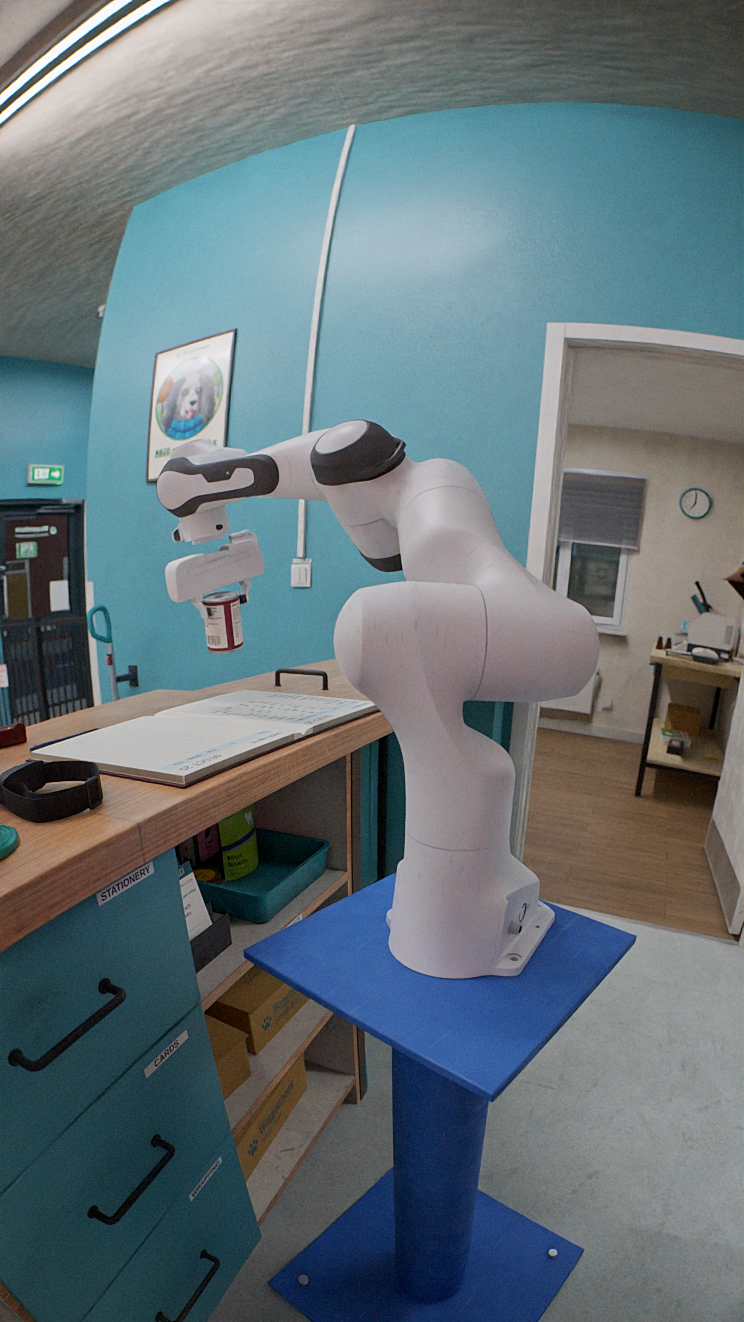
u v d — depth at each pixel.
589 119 0.918
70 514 4.148
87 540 2.261
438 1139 0.778
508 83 0.760
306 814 1.136
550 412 1.604
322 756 0.866
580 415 3.946
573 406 3.744
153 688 2.503
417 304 1.522
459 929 0.636
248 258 1.505
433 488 0.578
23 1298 0.470
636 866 2.871
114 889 0.571
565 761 4.467
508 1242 1.141
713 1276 1.082
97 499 2.156
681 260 1.229
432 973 0.651
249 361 1.739
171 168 1.100
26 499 3.610
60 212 1.110
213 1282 0.864
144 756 0.694
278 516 2.011
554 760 4.464
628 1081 1.602
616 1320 1.002
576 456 4.340
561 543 4.753
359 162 1.197
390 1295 1.016
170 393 1.851
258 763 0.725
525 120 0.974
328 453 0.591
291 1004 1.162
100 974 0.570
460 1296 1.027
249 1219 0.965
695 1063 1.676
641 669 4.999
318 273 1.512
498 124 1.007
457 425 1.709
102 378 1.870
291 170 1.236
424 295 1.500
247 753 0.731
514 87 0.788
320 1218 1.165
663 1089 1.579
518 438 1.682
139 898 0.611
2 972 0.446
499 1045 0.564
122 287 1.619
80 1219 0.564
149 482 2.054
